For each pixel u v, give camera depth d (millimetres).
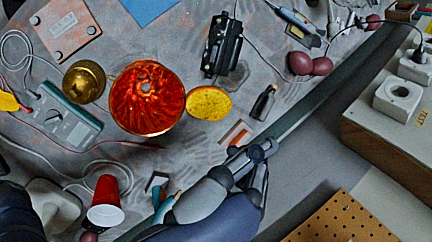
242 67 407
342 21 465
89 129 296
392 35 545
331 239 271
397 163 254
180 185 501
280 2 363
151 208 499
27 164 282
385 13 546
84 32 236
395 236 207
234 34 306
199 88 366
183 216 106
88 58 267
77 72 230
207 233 101
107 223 327
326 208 316
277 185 433
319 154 429
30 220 138
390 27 534
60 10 200
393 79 283
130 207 464
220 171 129
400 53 352
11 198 152
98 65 276
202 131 445
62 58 237
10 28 173
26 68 217
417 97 230
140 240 95
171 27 306
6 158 251
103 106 318
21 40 193
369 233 239
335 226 283
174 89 291
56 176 328
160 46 315
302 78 504
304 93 538
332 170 383
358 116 323
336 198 318
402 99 248
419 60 259
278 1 360
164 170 452
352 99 478
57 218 336
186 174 490
